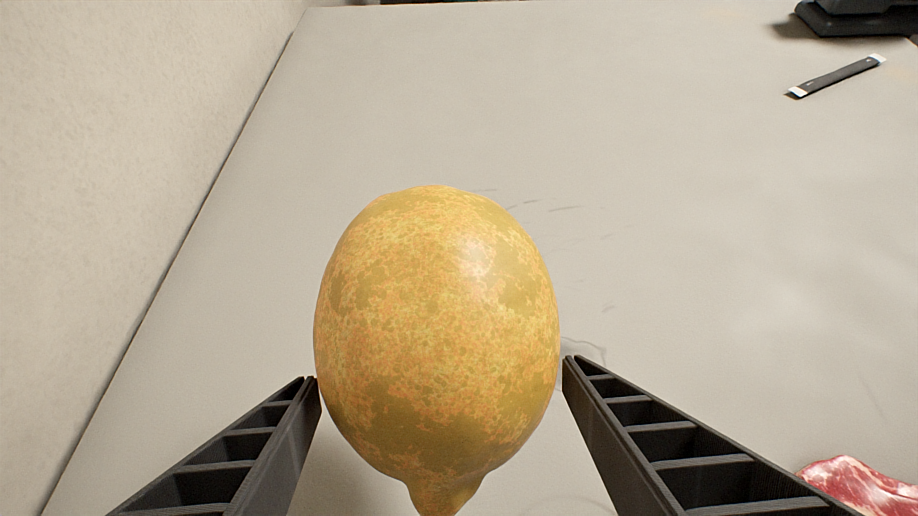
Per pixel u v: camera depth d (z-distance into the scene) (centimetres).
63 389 23.1
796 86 37.4
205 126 35.7
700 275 26.2
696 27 45.3
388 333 10.8
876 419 20.8
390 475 12.2
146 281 29.0
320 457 20.4
